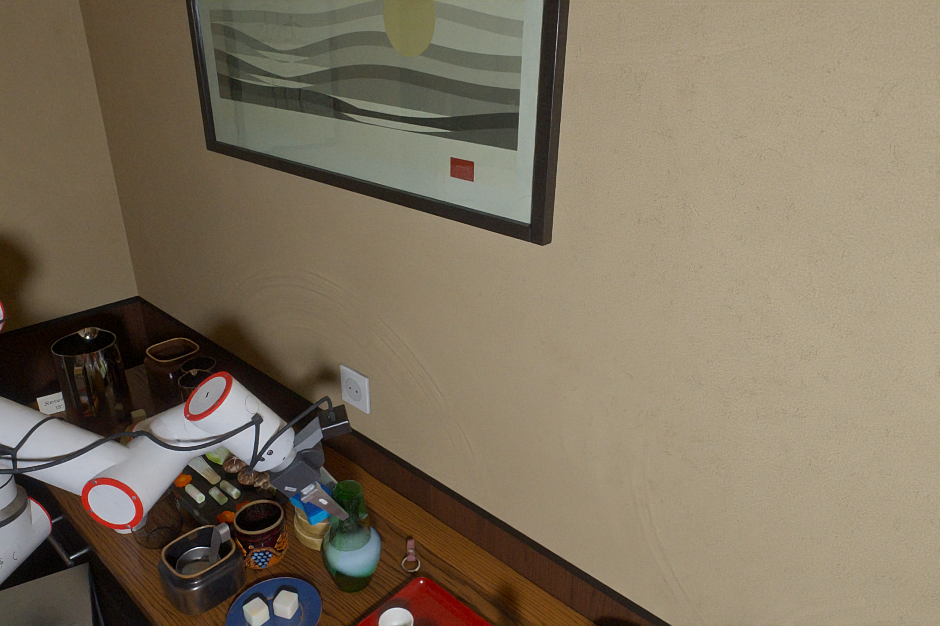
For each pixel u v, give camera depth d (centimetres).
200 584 106.2
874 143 62.8
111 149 183.6
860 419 71.2
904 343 66.2
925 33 57.9
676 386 85.3
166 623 106.8
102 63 171.0
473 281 104.2
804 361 73.4
